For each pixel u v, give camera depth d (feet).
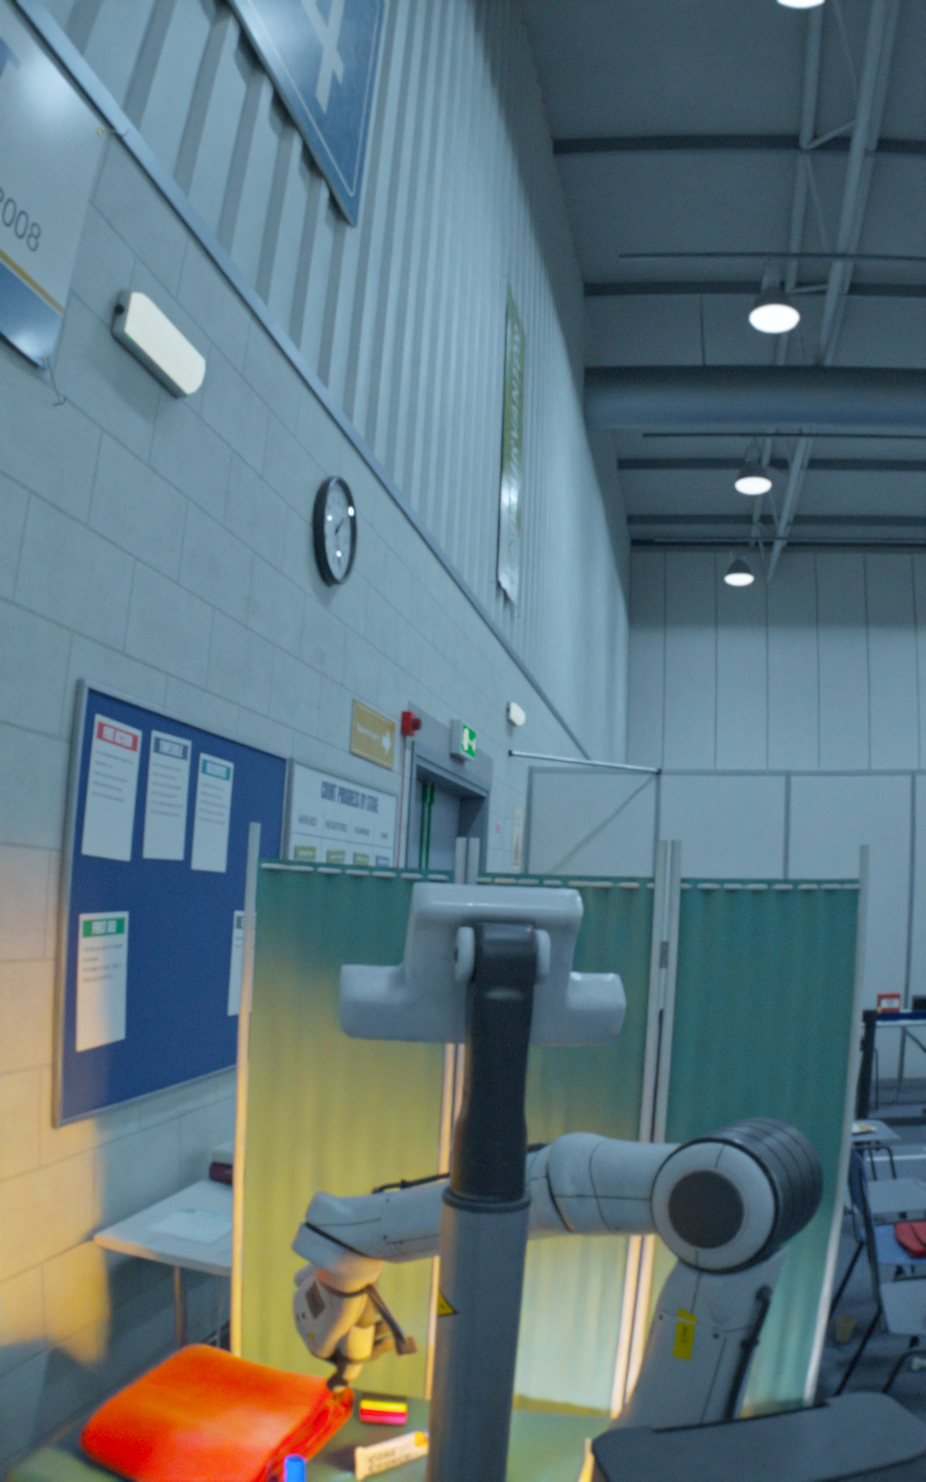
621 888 5.729
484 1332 1.737
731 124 32.335
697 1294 2.053
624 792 27.089
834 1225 5.329
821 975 5.647
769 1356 5.099
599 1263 5.242
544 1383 5.209
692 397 41.690
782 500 66.719
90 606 7.263
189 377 8.244
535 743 28.886
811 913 5.712
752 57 28.898
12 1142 5.954
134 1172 7.464
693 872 26.247
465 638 19.811
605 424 43.304
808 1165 2.127
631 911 5.679
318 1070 5.941
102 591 7.424
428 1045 6.094
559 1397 5.122
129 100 7.551
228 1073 9.341
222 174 9.389
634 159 34.911
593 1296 5.198
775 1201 1.990
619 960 5.641
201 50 8.708
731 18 27.313
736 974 5.545
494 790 22.851
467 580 20.621
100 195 7.070
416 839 18.419
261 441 10.287
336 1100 5.908
